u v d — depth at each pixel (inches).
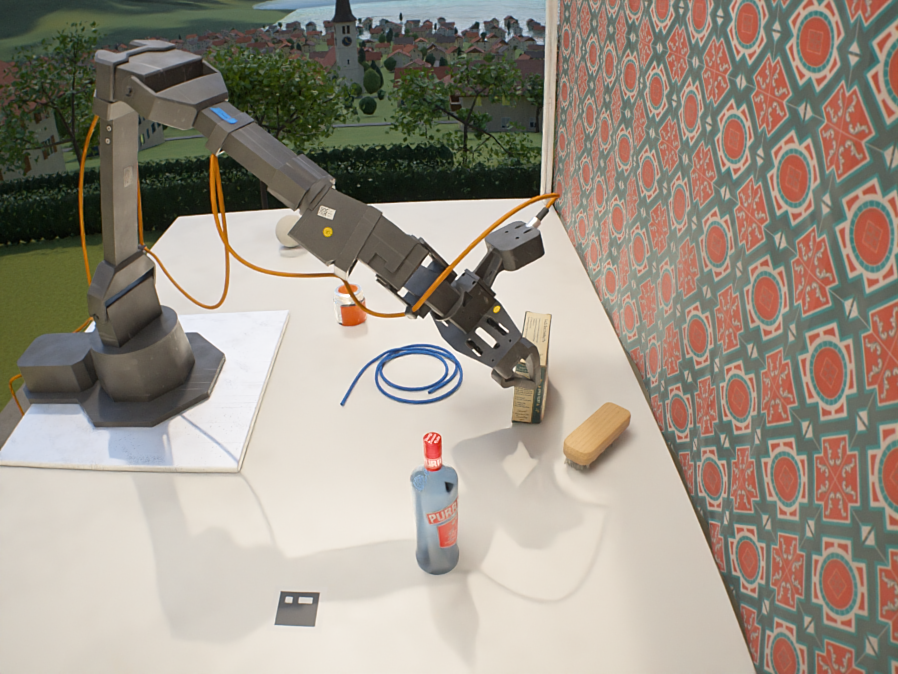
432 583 21.31
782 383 16.90
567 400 29.79
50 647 18.19
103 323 27.23
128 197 25.47
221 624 19.73
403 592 21.00
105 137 22.86
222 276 42.17
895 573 11.33
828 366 14.71
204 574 21.54
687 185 23.63
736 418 20.40
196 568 21.76
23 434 27.53
